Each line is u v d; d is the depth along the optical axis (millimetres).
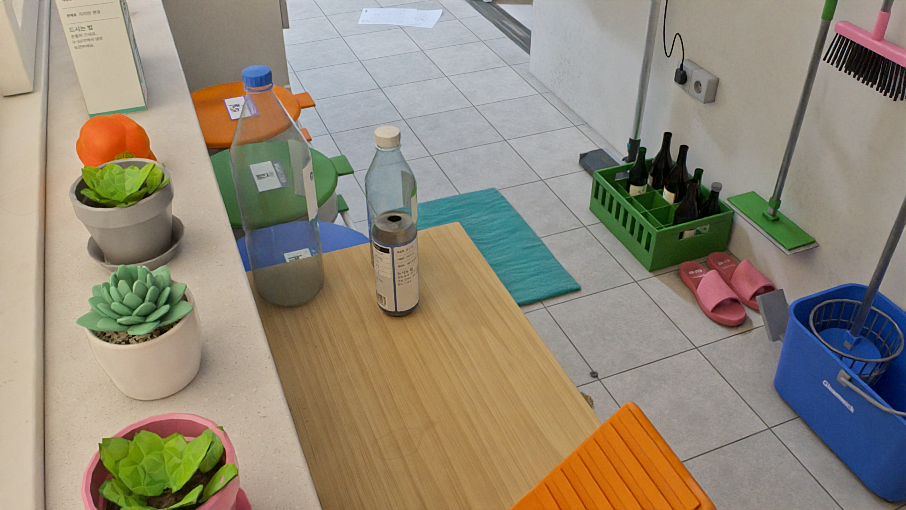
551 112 3163
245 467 561
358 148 2934
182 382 612
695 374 2030
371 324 977
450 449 825
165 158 900
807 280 2153
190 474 462
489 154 2902
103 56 934
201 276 732
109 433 584
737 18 2168
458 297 1018
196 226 794
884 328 1893
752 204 2207
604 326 2174
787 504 1717
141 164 746
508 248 2443
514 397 883
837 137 1935
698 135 2458
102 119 819
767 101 2137
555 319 2196
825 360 1756
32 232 756
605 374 2031
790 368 1883
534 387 895
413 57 3582
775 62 2073
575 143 2968
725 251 2443
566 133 3028
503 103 3224
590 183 2748
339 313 993
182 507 469
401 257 924
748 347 2108
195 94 1849
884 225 1862
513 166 2836
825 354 1751
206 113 1769
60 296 708
